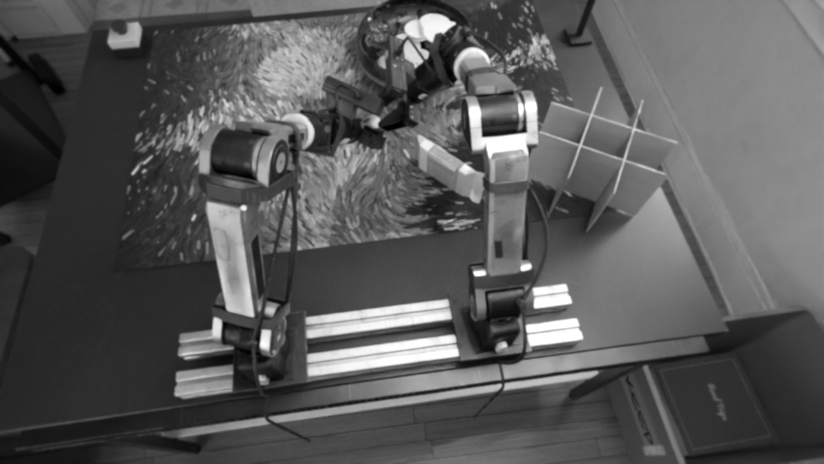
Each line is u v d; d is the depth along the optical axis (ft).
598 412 5.388
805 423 4.816
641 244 3.276
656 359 2.965
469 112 2.081
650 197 3.154
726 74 5.702
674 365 5.455
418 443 5.241
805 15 4.578
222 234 1.978
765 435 5.110
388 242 3.289
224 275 2.131
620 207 3.359
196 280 3.160
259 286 2.210
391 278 3.162
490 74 2.297
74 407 2.788
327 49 4.172
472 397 5.467
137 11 8.627
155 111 3.840
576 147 3.070
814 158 4.694
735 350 5.565
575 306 3.067
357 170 3.562
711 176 6.122
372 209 3.402
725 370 5.429
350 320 2.903
